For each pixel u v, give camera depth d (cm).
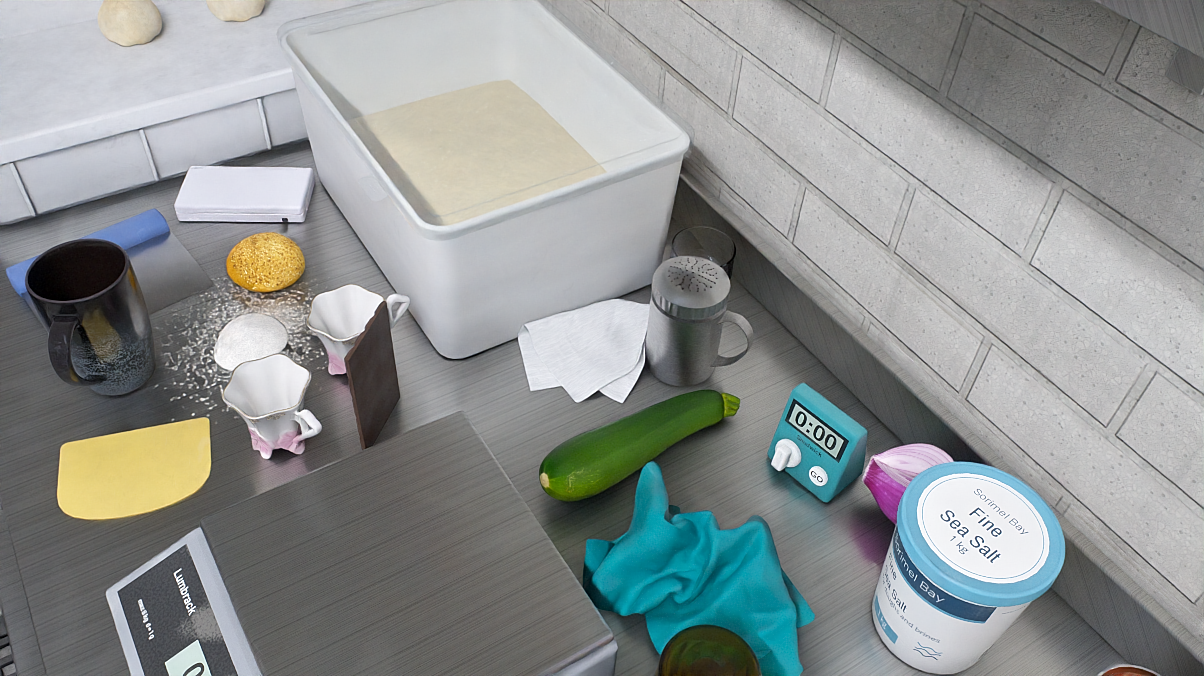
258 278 97.8
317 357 94.0
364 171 92.2
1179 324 64.2
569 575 71.2
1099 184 65.6
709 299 86.5
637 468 84.1
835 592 79.2
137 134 105.5
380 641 67.1
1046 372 75.0
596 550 78.9
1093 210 66.6
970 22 69.8
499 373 93.6
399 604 69.0
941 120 75.1
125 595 72.4
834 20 81.0
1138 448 70.3
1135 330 67.1
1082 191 66.8
